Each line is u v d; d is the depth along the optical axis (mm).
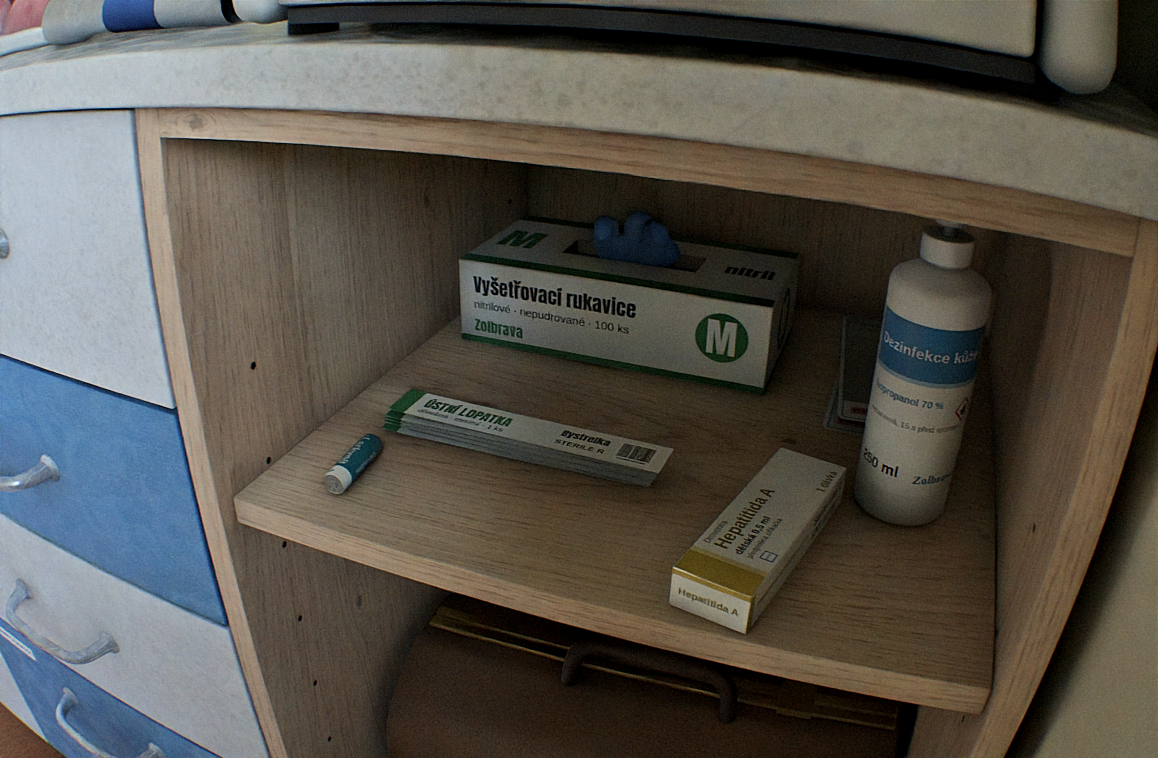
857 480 519
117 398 499
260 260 505
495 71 321
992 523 502
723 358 640
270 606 566
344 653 665
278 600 574
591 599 447
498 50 318
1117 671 298
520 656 733
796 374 671
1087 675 341
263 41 363
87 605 629
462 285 692
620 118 312
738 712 679
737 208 780
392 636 737
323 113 370
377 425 593
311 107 355
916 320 451
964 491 533
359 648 686
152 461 509
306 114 373
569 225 760
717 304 625
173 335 459
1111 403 301
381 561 487
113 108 413
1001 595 431
